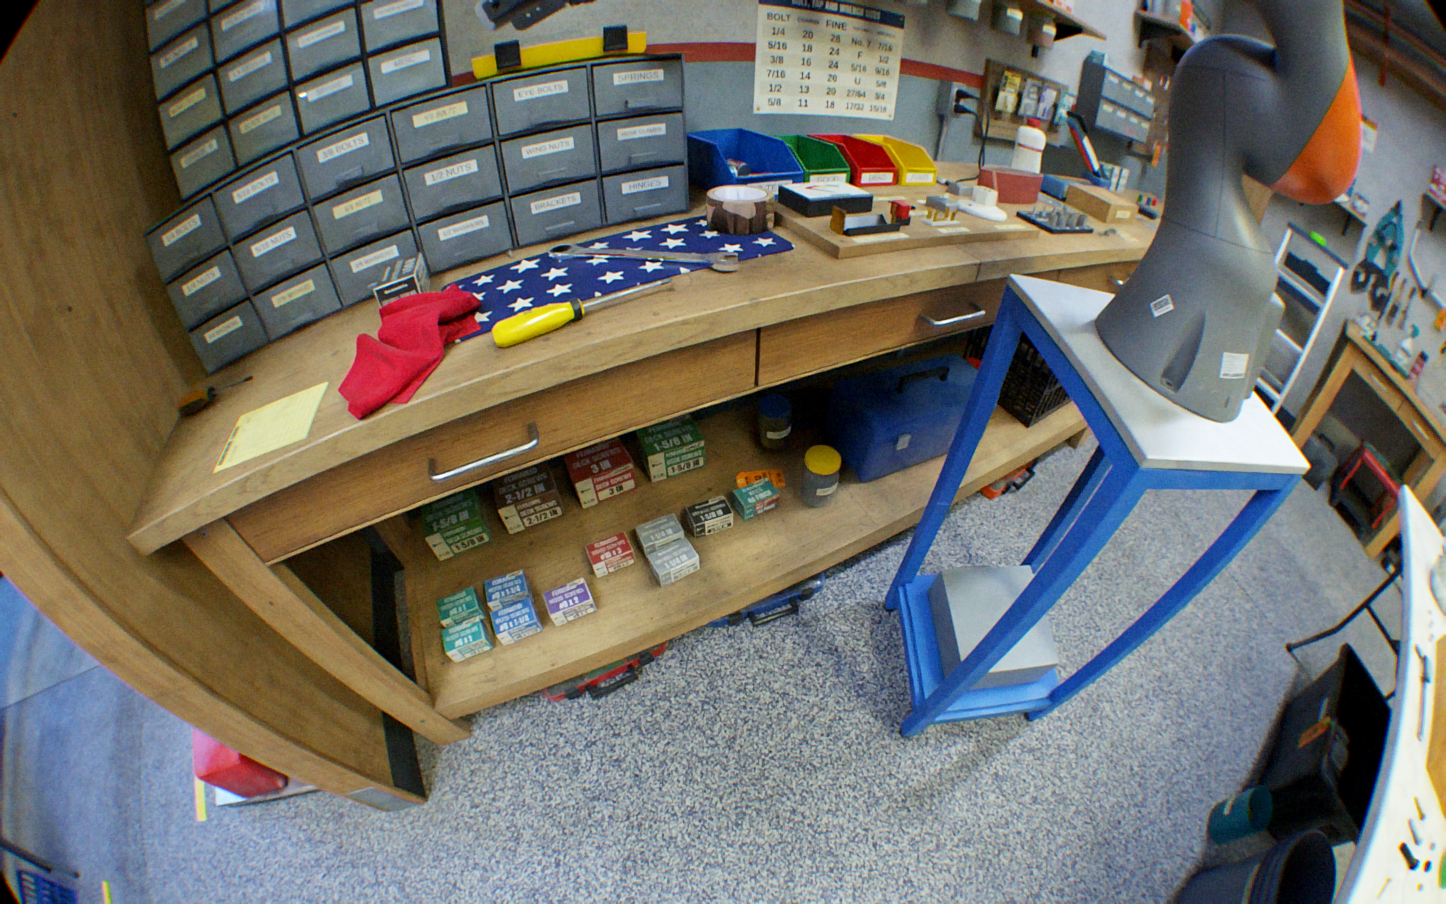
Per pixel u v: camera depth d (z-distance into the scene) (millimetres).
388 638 1092
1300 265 1380
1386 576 1058
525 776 950
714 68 845
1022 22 971
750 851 859
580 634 1007
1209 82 247
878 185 945
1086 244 822
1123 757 907
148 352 396
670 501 1263
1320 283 1293
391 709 790
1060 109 1197
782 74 908
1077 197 1038
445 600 989
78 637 212
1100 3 961
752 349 652
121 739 661
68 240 183
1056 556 524
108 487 288
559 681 1001
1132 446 393
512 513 1143
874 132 1103
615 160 662
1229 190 301
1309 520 1383
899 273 621
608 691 1076
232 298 470
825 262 632
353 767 669
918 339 798
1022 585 1021
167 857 485
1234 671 997
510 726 1031
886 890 780
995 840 828
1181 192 352
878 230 671
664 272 599
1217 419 411
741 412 1501
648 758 1003
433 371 466
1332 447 1510
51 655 688
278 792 738
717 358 636
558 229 685
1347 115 124
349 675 674
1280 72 167
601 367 516
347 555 1034
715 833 887
